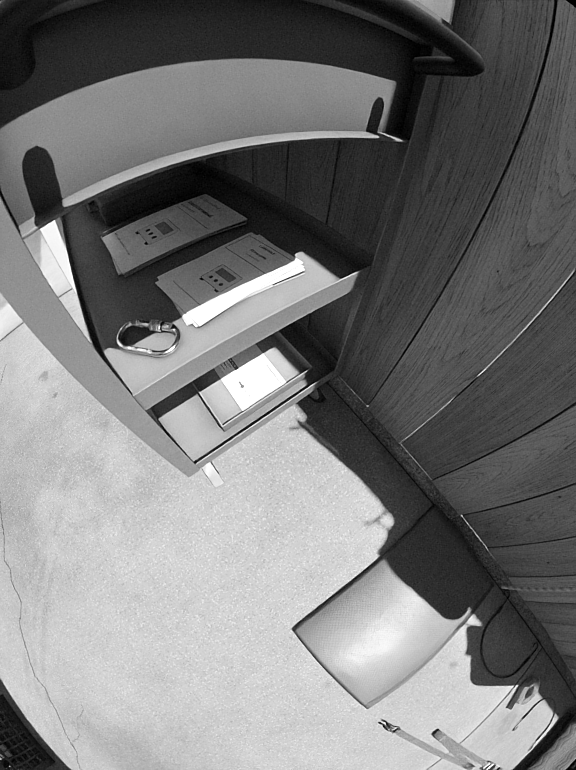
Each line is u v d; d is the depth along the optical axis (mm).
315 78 150
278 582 607
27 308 142
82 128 99
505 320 333
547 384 310
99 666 429
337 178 435
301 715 415
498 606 537
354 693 435
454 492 638
